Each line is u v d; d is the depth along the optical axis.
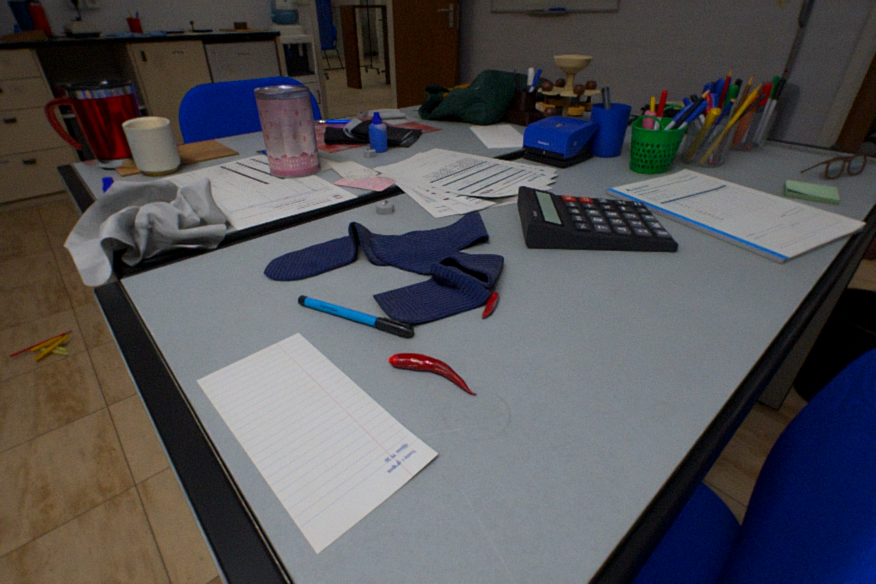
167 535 1.024
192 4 3.373
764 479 0.497
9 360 1.547
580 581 0.255
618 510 0.291
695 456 0.327
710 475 1.145
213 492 0.304
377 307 0.493
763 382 0.394
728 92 0.934
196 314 0.484
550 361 0.415
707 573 0.533
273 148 0.848
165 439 0.342
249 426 0.352
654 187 0.794
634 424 0.351
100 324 1.724
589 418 0.357
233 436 0.344
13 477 1.154
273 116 0.814
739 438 1.243
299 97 0.815
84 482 1.141
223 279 0.547
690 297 0.505
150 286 0.534
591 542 0.273
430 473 0.316
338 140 1.083
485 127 1.218
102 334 1.670
